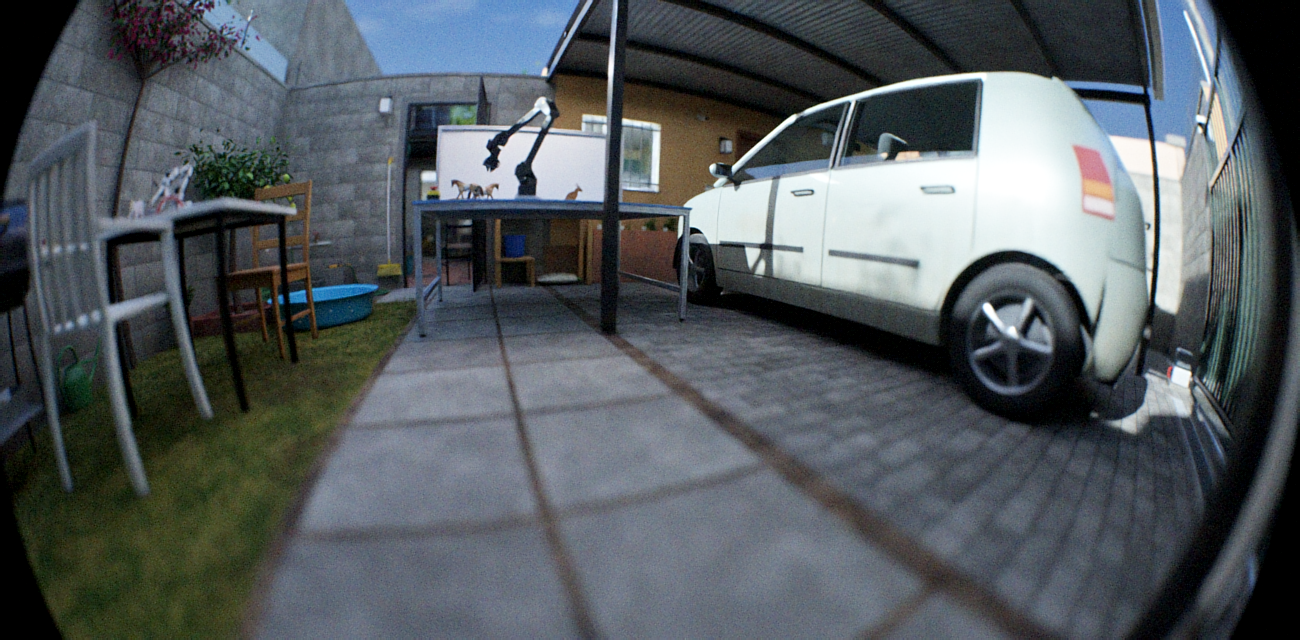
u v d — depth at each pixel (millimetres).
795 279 2173
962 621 399
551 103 1900
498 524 687
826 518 719
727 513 753
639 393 1376
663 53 3360
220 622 258
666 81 4334
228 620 272
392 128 3420
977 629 372
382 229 3660
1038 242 925
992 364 1243
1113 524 441
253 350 1530
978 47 1966
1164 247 2030
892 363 1803
